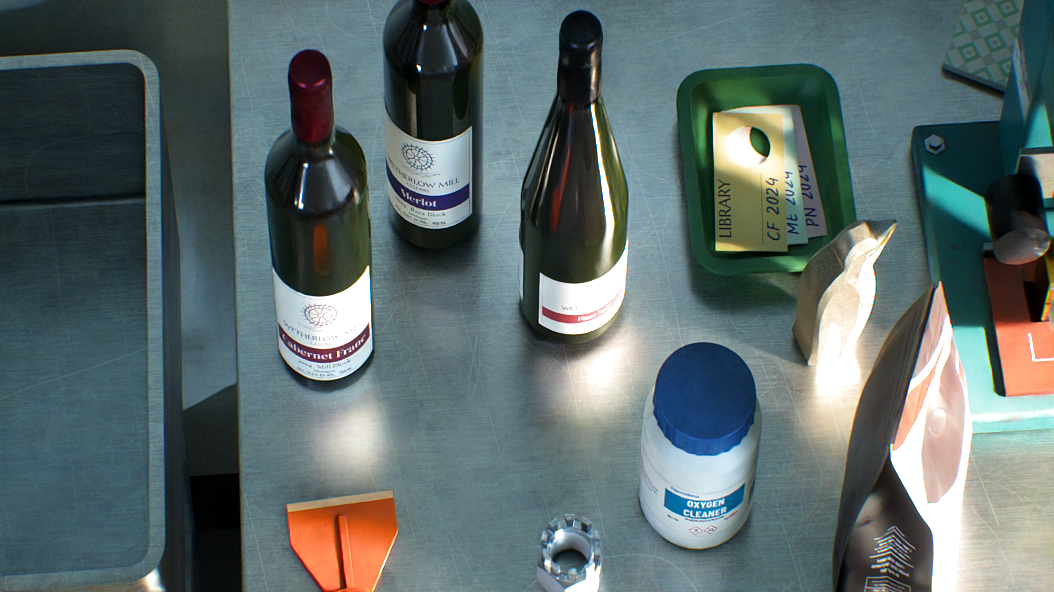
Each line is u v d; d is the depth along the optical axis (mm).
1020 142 2412
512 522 2356
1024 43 2381
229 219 2964
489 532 2351
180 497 2630
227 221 2966
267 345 2428
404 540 2347
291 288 2325
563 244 2329
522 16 2582
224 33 2758
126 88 2657
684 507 2298
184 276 3027
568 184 2292
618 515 2359
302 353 2383
